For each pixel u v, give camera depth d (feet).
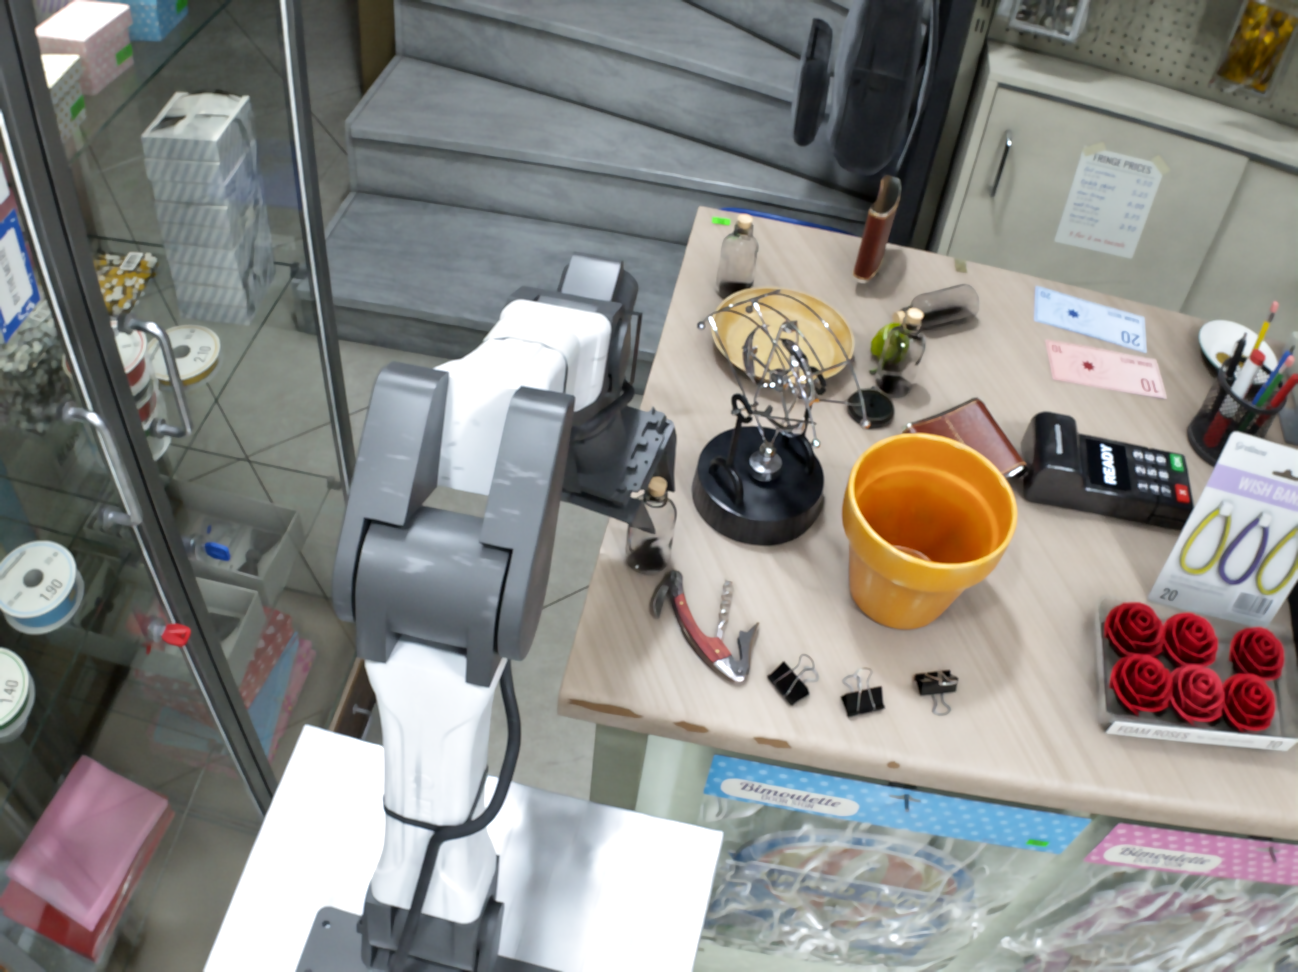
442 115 8.112
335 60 10.639
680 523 3.498
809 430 3.783
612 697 3.105
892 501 3.346
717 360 3.958
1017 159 6.181
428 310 7.678
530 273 7.986
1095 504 3.608
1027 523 3.604
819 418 3.822
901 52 5.760
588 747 6.267
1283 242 6.171
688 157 7.962
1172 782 3.031
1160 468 3.652
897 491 3.324
